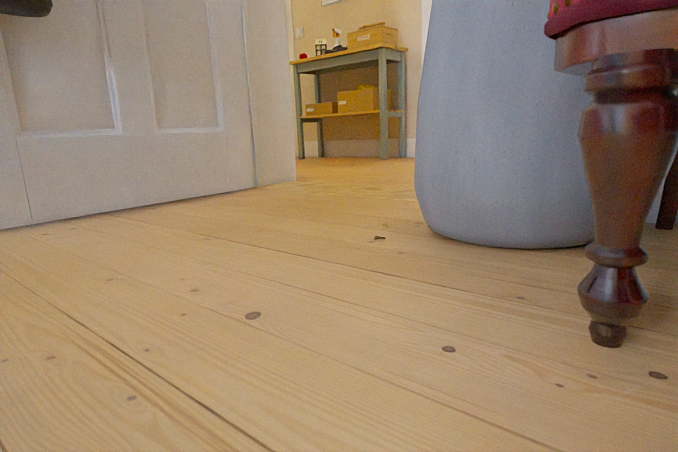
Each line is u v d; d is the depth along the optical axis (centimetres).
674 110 34.1
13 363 43.3
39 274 72.7
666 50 33.4
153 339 47.2
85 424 33.4
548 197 66.6
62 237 100.8
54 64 115.6
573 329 45.2
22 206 112.7
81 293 62.6
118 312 55.0
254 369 40.2
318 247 81.9
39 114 114.1
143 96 135.2
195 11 146.9
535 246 71.5
